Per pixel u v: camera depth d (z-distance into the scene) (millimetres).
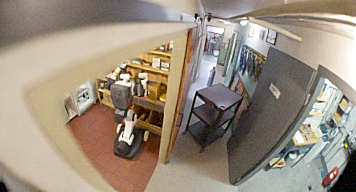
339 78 246
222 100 1760
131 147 1739
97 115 2428
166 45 2064
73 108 2152
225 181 1340
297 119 673
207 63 6739
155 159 1745
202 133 2155
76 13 80
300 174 838
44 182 52
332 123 898
